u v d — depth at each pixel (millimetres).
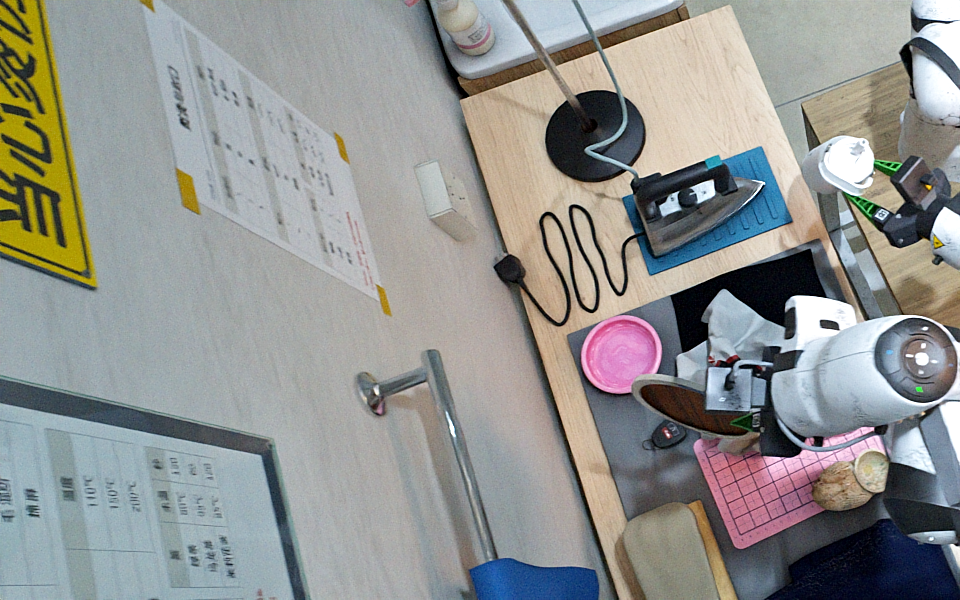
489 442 1125
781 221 1479
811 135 1749
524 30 1221
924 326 705
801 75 2515
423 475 913
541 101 1546
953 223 1039
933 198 1081
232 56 864
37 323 515
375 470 823
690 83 1554
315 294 841
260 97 886
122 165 642
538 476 1255
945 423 748
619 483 1359
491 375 1228
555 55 1625
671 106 1542
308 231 875
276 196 840
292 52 1003
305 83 1005
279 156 877
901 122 1671
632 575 1335
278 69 952
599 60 1567
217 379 653
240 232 758
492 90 1552
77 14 659
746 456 1367
